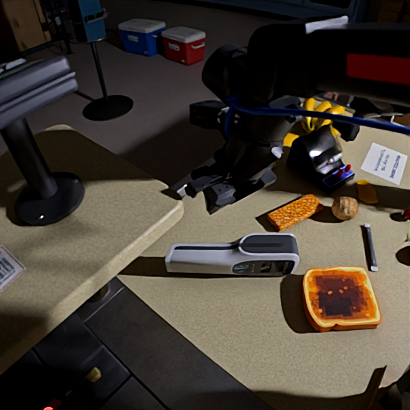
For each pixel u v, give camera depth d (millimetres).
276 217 597
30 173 316
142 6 5513
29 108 208
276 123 306
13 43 3697
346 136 575
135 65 3333
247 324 472
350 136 582
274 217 598
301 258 549
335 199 645
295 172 706
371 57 184
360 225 594
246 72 294
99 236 324
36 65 205
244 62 298
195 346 452
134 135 2350
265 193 663
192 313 488
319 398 390
